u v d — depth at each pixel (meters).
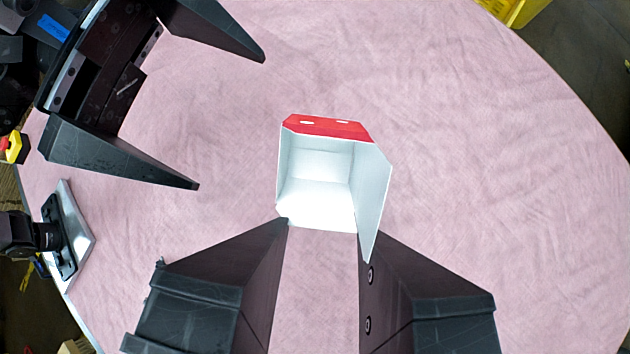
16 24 0.072
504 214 0.332
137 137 0.417
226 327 0.050
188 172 0.393
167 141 0.407
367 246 0.113
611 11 1.057
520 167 0.340
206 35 0.155
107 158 0.117
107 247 0.389
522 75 0.364
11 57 0.097
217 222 0.375
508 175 0.341
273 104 0.397
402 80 0.383
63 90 0.108
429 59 0.385
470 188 0.346
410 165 0.361
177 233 0.379
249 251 0.083
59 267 0.365
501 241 0.326
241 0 0.446
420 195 0.353
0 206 0.861
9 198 0.902
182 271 0.060
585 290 0.282
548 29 1.088
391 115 0.376
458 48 0.384
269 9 0.433
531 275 0.308
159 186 0.395
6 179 0.835
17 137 0.428
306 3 0.427
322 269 0.350
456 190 0.348
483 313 0.051
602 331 0.256
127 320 0.362
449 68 0.379
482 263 0.324
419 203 0.351
